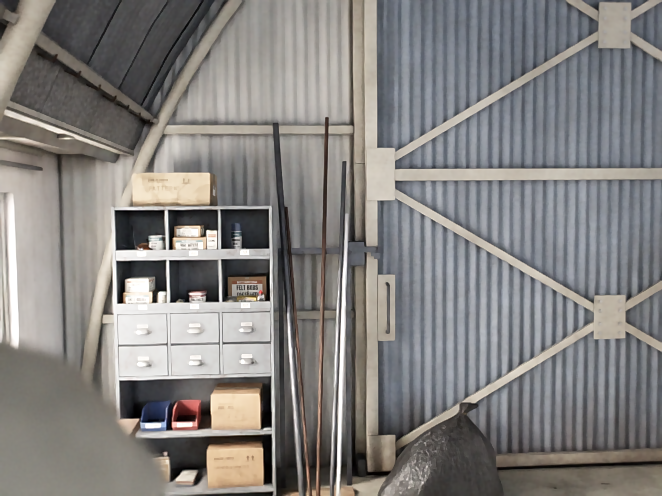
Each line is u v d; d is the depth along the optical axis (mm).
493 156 4541
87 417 242
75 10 2641
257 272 4461
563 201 4582
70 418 234
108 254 4418
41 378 235
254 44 4514
